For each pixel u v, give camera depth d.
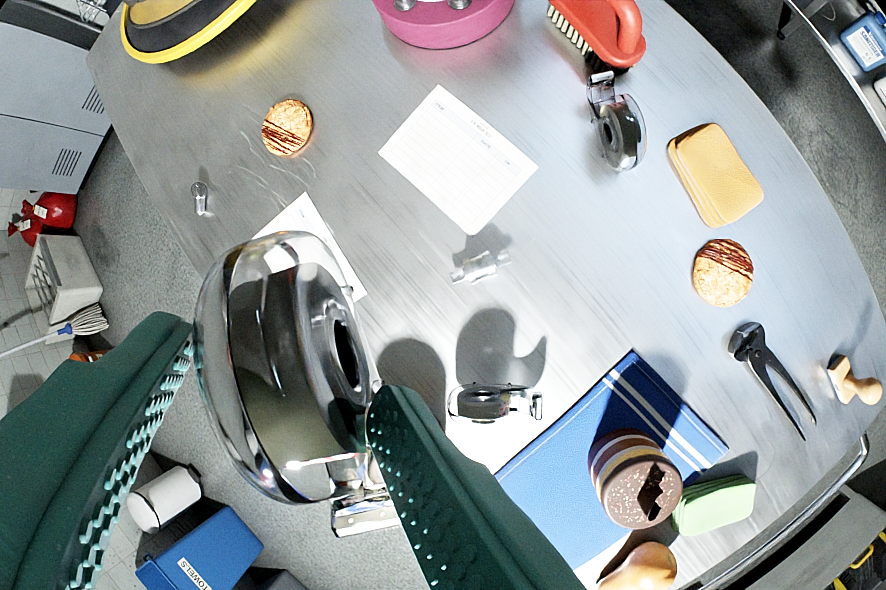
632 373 0.361
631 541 0.385
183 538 1.325
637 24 0.247
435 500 0.061
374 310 0.415
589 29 0.289
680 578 0.377
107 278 1.676
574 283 0.367
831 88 0.863
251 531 1.652
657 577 0.320
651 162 0.335
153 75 0.449
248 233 0.438
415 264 0.399
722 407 0.347
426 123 0.375
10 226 1.453
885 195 0.855
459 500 0.056
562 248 0.365
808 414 0.322
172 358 0.056
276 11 0.395
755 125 0.302
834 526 0.893
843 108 0.862
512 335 0.386
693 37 0.303
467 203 0.377
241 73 0.415
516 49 0.347
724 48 0.966
